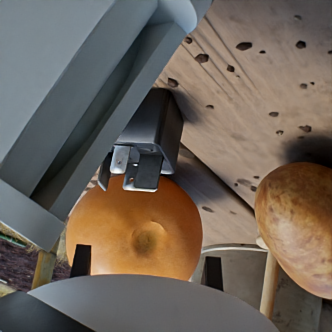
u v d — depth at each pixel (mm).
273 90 236
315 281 258
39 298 136
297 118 251
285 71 222
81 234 296
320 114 245
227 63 225
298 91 233
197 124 272
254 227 380
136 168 262
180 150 298
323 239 243
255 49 213
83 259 164
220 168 310
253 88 237
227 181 323
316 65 215
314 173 251
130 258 292
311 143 269
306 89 230
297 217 243
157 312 128
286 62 217
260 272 403
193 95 250
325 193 245
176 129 260
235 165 304
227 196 343
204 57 222
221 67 228
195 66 231
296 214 243
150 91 249
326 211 243
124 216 292
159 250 296
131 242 292
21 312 125
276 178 253
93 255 293
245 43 210
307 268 252
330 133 257
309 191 245
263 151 284
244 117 259
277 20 196
